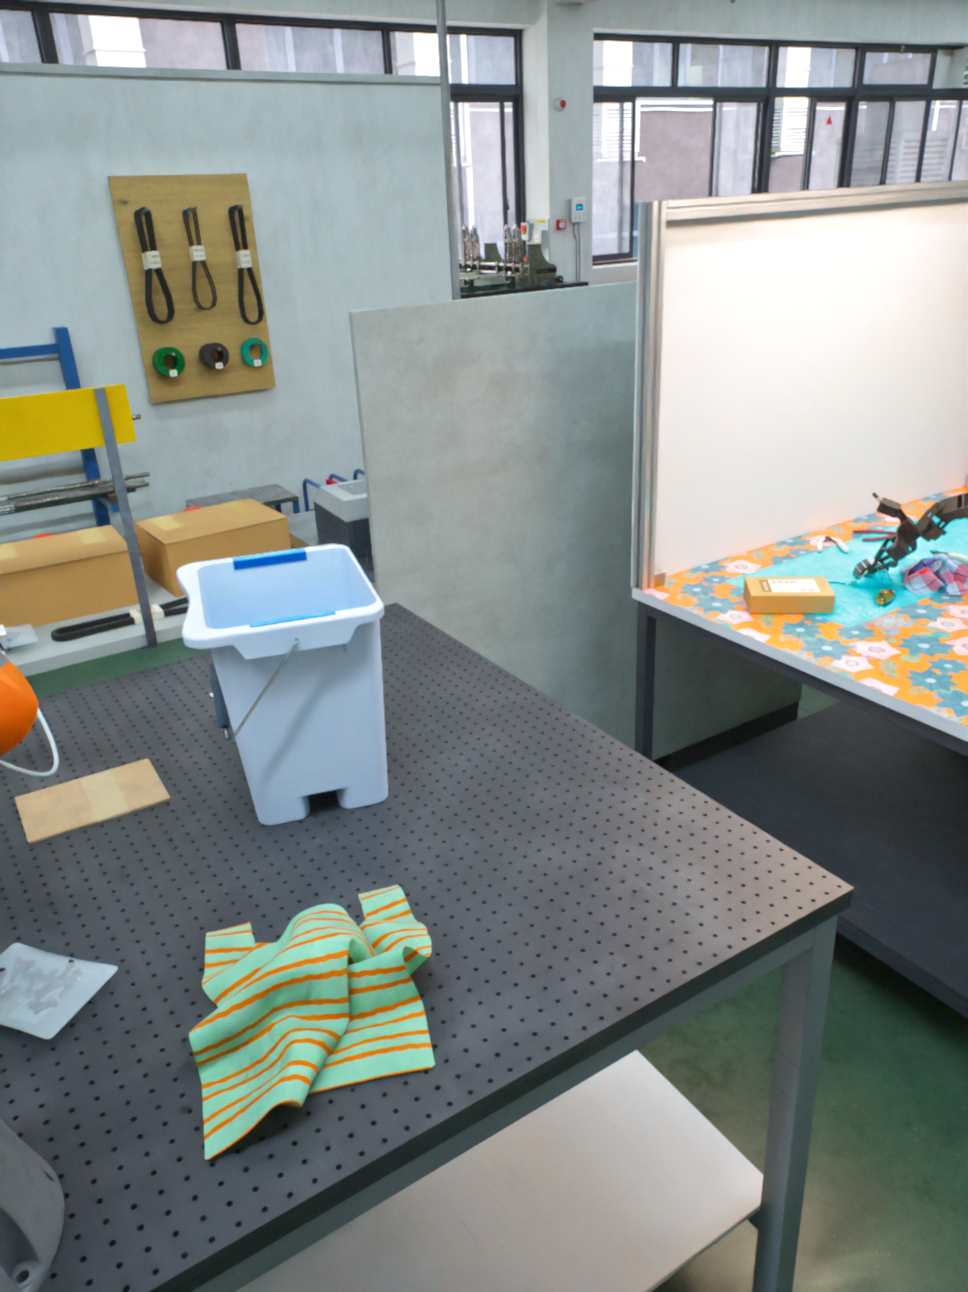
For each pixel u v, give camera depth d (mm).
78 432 1896
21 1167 904
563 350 2438
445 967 1216
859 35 10827
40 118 3871
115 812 1553
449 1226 1597
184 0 7293
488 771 1624
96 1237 921
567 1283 1508
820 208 2396
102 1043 1133
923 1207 1848
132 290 4210
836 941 2487
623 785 1569
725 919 1274
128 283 4204
